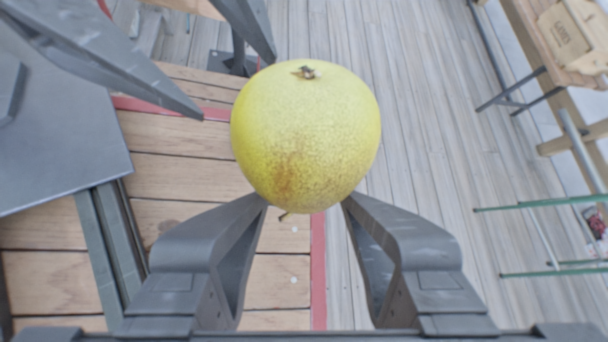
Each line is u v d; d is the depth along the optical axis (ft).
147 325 0.191
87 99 1.001
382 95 4.911
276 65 0.300
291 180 0.269
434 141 4.755
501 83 5.275
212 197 1.115
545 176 5.055
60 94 0.985
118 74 0.273
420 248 0.228
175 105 0.312
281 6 5.239
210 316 0.232
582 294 4.189
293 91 0.253
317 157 0.250
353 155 0.265
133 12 3.022
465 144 4.902
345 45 5.219
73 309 0.870
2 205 0.810
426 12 6.339
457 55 5.941
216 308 0.248
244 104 0.274
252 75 4.368
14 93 0.929
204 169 1.155
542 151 5.194
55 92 0.984
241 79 2.485
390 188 4.185
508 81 5.995
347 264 3.525
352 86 0.269
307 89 0.253
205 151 1.188
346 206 0.420
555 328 0.187
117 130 0.981
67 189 0.867
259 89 0.269
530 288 4.018
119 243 0.857
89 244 0.838
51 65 1.022
